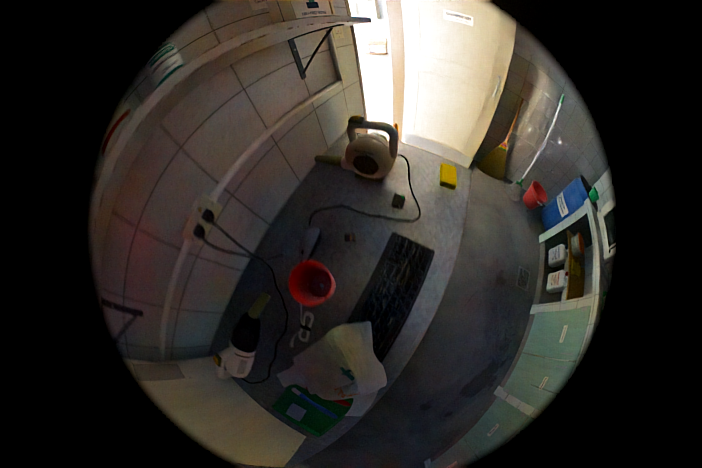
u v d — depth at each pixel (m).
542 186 0.917
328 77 0.422
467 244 1.145
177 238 0.234
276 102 0.333
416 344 0.329
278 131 0.397
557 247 0.677
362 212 0.492
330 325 0.383
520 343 0.644
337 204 0.526
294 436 0.185
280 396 0.276
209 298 0.362
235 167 0.318
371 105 1.615
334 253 0.463
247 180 0.384
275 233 0.521
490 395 0.498
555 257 0.680
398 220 0.468
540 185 0.938
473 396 0.566
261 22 0.112
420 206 0.479
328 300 0.412
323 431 0.217
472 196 1.303
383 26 0.625
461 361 0.775
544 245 0.858
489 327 0.830
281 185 0.515
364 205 0.510
